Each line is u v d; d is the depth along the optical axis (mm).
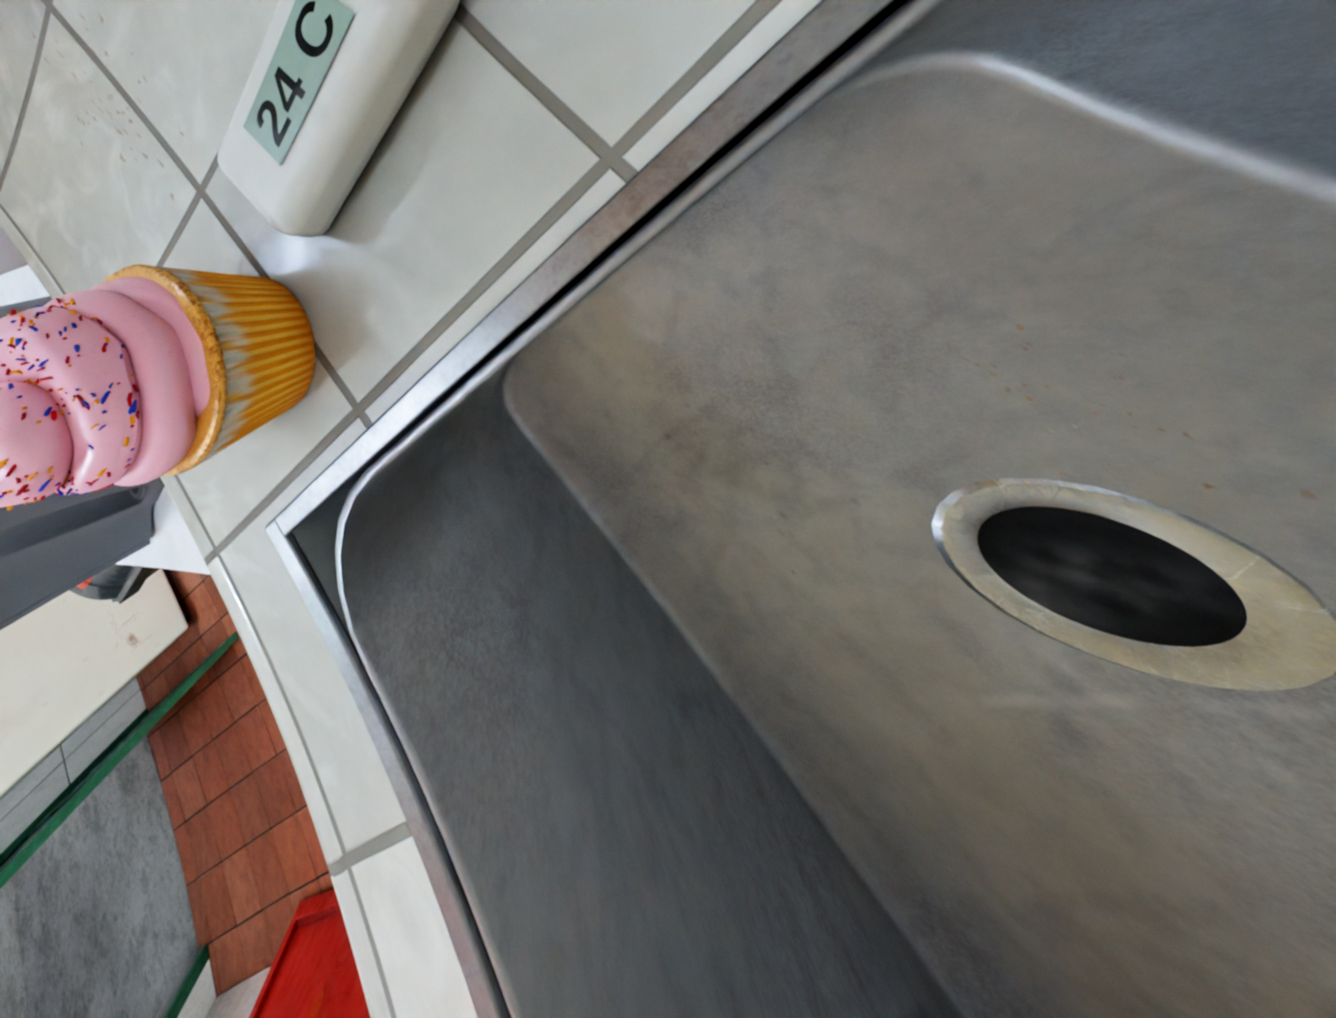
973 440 190
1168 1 144
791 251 207
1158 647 182
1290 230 161
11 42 160
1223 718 180
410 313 98
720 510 234
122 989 2027
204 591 1735
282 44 83
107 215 152
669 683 209
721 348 225
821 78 62
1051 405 181
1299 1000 188
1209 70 150
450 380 94
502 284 87
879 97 190
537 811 126
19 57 160
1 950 2470
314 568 126
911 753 214
